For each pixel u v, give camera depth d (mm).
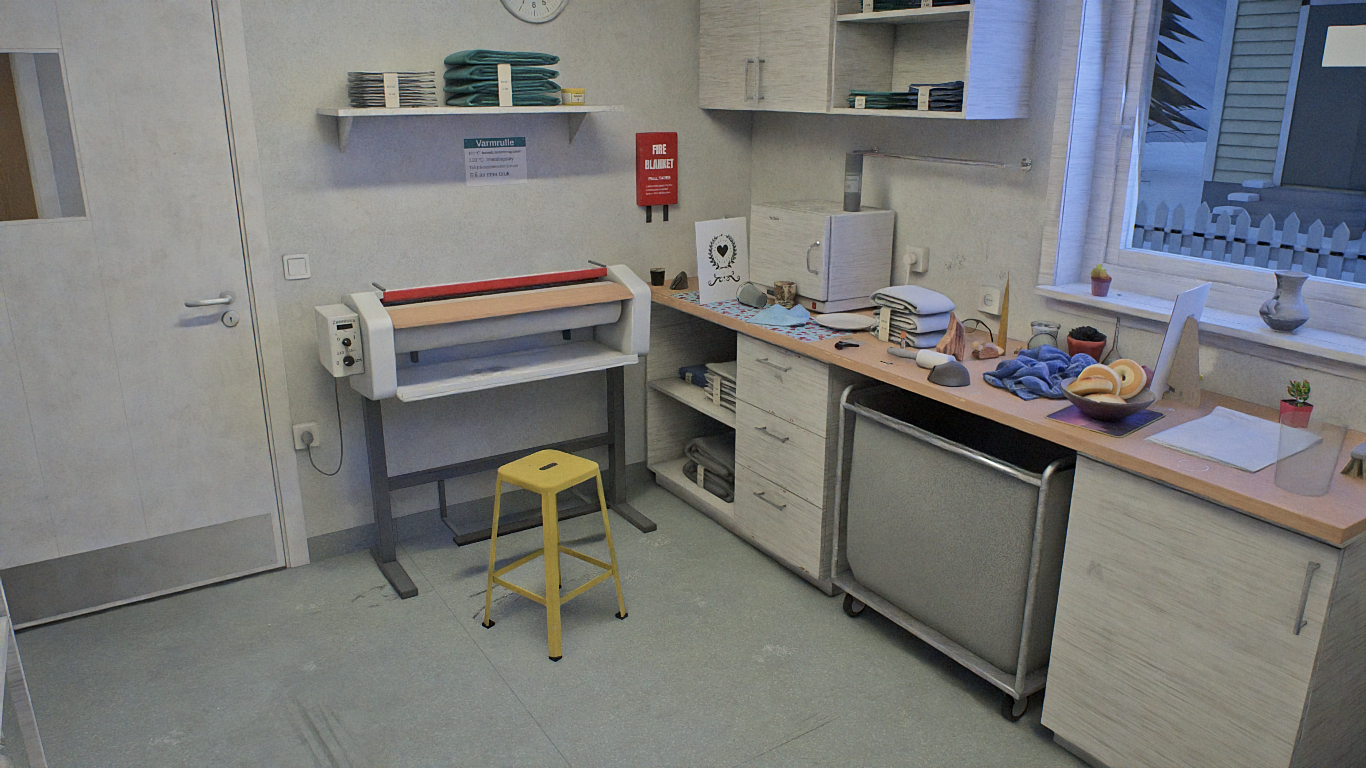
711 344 4225
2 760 1996
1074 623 2375
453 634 3072
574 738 2583
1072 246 2945
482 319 3296
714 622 3150
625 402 4112
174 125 2941
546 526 2865
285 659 2928
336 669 2881
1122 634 2260
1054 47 2815
